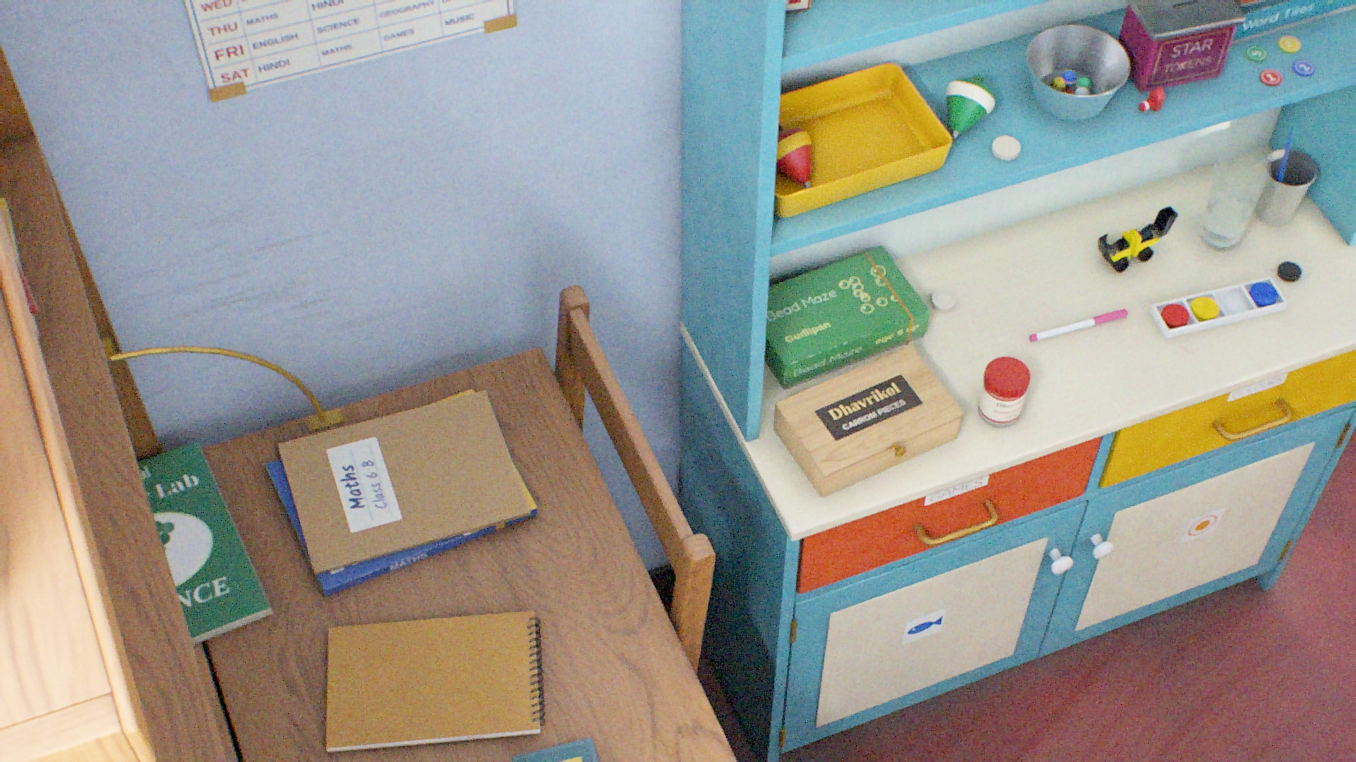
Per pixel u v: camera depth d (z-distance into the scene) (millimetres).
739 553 2349
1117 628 2807
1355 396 2433
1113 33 2092
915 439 2114
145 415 1936
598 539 1965
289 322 1988
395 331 2070
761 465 2129
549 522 1974
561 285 2125
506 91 1855
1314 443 2495
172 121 1713
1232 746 2702
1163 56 1997
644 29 1866
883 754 2667
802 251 2230
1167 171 2416
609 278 2150
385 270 1986
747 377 2051
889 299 2215
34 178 1571
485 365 2091
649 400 2375
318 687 1849
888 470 2134
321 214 1883
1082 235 2359
